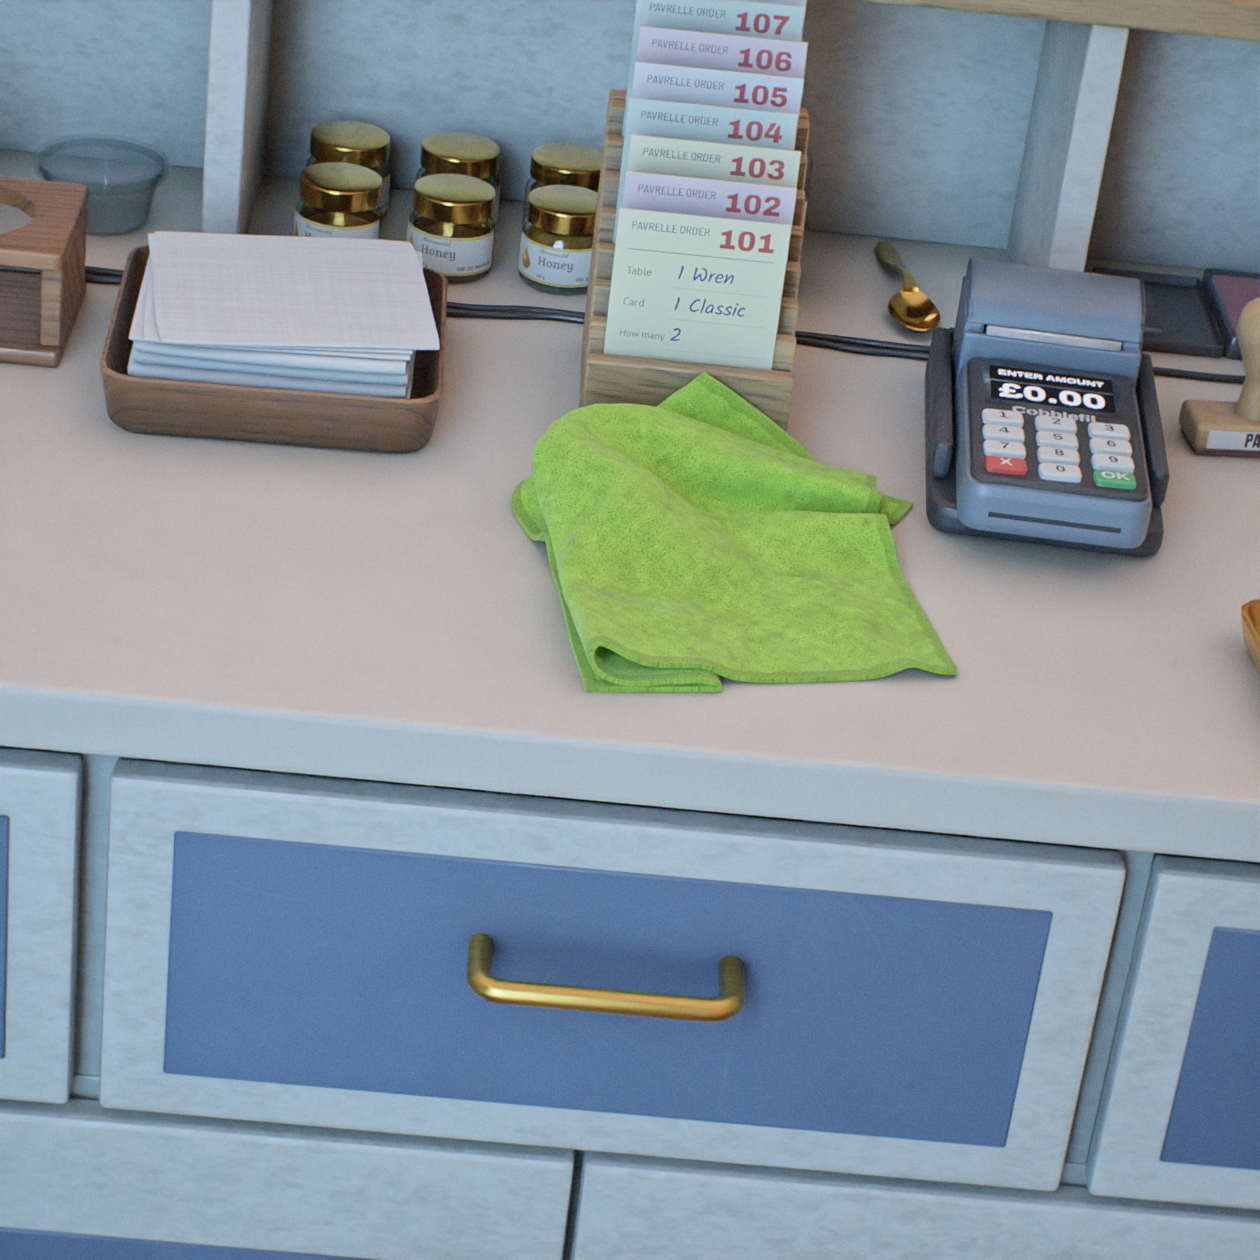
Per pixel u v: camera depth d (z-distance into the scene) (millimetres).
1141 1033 1327
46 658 1272
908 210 1728
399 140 1712
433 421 1453
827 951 1307
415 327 1465
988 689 1328
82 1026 1353
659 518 1367
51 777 1273
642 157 1451
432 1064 1336
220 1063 1337
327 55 1689
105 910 1325
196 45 1688
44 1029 1331
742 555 1387
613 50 1687
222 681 1271
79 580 1328
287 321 1456
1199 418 1537
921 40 1683
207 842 1285
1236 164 1714
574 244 1615
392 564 1367
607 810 1288
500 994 1275
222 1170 1365
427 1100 1347
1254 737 1316
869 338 1620
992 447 1420
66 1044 1335
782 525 1410
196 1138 1357
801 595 1367
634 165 1453
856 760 1269
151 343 1435
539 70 1692
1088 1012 1322
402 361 1444
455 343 1564
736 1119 1348
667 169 1454
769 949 1307
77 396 1473
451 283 1626
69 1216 1378
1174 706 1331
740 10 1475
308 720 1258
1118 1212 1373
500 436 1482
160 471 1418
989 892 1294
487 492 1433
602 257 1473
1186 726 1318
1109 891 1294
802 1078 1338
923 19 1677
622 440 1422
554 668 1306
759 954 1308
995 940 1304
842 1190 1368
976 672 1339
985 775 1270
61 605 1309
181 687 1264
